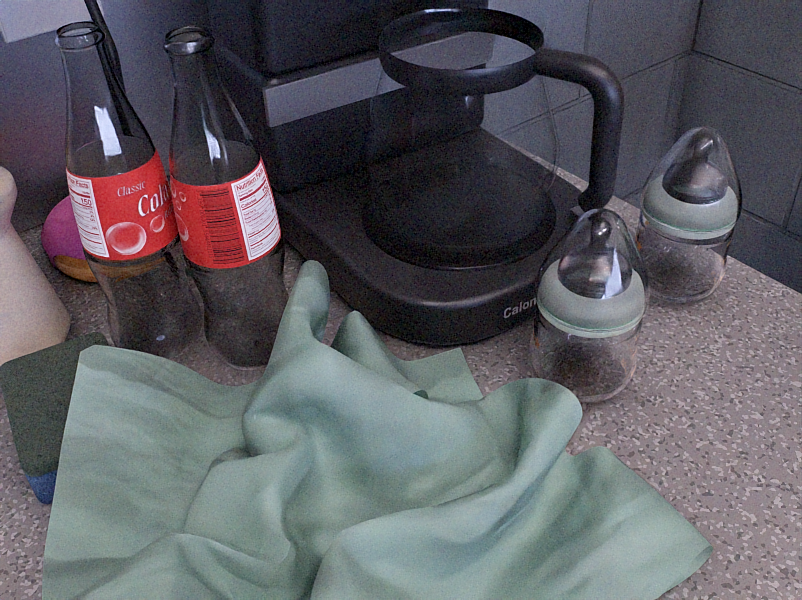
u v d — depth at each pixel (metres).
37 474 0.434
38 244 0.644
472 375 0.520
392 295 0.517
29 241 0.648
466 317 0.516
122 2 0.617
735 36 1.094
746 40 1.084
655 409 0.493
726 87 1.138
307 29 0.541
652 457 0.465
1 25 0.528
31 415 0.459
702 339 0.539
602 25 1.005
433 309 0.511
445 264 0.533
